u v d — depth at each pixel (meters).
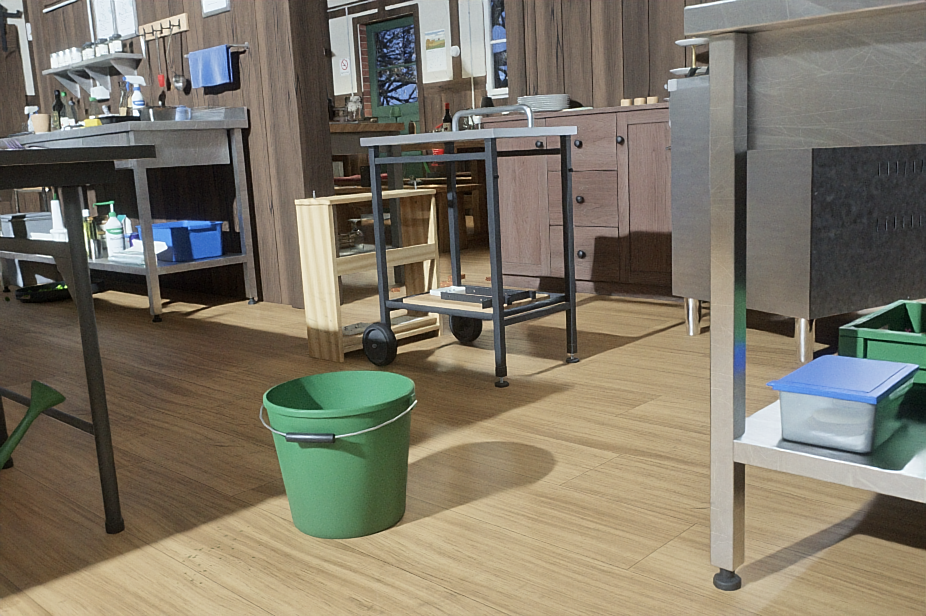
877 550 1.480
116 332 3.833
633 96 4.308
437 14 9.323
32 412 1.626
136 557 1.607
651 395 2.453
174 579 1.514
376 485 1.626
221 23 4.296
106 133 3.993
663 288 3.879
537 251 4.309
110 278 5.645
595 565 1.483
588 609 1.344
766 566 1.447
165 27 4.630
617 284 4.045
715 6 1.202
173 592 1.468
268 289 4.401
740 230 1.278
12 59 8.181
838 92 1.176
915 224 2.794
